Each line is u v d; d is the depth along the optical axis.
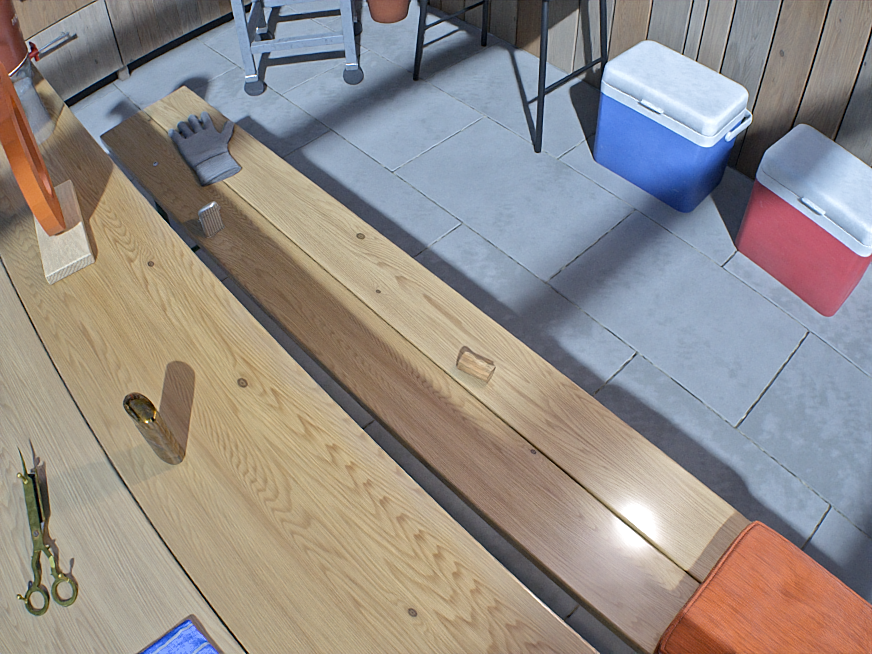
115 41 2.358
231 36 2.646
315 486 0.654
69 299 0.800
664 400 1.595
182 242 0.854
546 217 1.961
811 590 0.815
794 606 0.807
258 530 0.626
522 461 0.996
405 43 2.550
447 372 1.093
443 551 0.614
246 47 2.195
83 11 2.151
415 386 1.076
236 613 0.576
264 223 1.296
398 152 2.144
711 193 2.026
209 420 0.698
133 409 0.600
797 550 0.854
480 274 1.835
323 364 1.105
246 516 0.634
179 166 1.411
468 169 2.089
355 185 2.054
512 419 1.038
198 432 0.689
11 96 0.709
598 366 1.656
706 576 0.868
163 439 0.625
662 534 0.920
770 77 1.798
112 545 0.610
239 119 2.280
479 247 1.894
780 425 1.541
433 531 0.626
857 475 1.446
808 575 0.829
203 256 1.893
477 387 1.073
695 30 1.902
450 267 1.851
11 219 0.898
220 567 0.602
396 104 2.302
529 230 1.931
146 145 1.463
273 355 0.747
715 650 0.782
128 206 0.899
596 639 1.265
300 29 2.648
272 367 0.737
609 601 0.866
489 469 0.989
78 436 0.684
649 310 1.757
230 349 0.752
